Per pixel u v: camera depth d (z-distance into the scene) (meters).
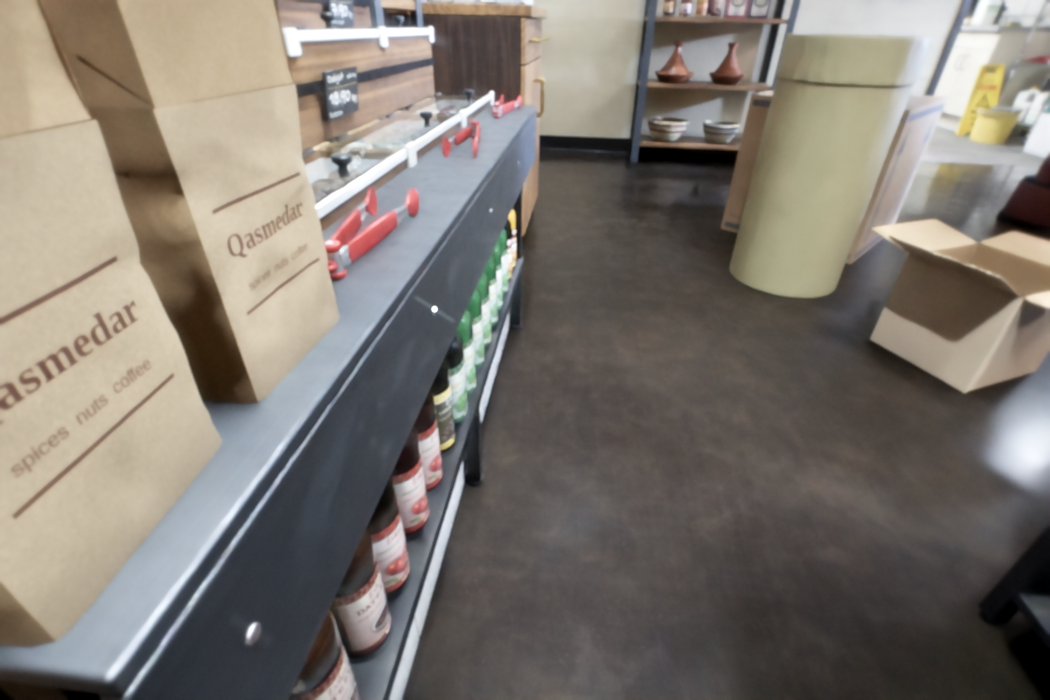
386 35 0.983
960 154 4.190
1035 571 0.776
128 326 0.195
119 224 0.189
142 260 0.242
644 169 3.550
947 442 1.242
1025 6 5.069
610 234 2.433
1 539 0.153
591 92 3.827
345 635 0.526
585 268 2.088
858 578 0.929
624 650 0.814
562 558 0.952
